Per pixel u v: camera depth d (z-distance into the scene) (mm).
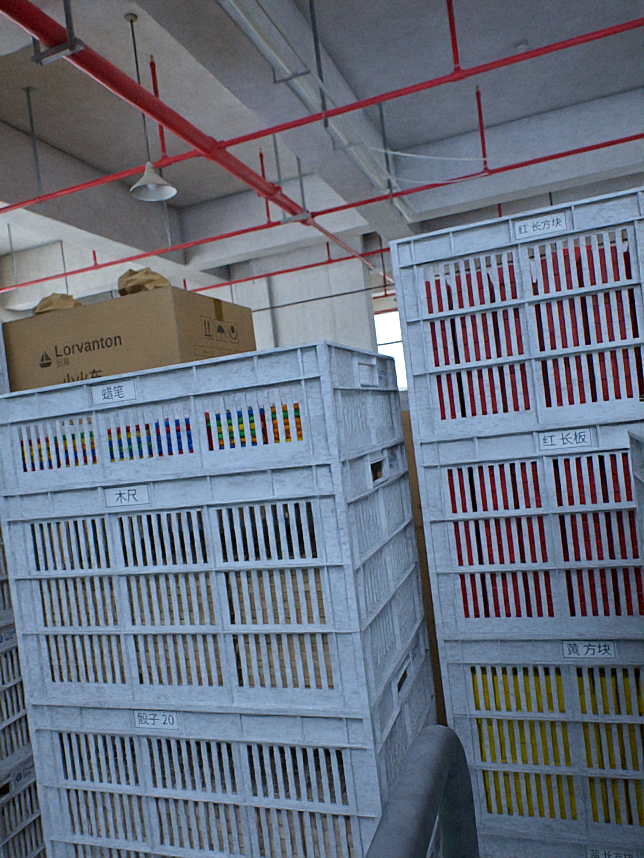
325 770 911
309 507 1324
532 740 1118
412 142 6733
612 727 1062
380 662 976
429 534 1136
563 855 1101
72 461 1025
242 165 4714
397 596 1115
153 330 1607
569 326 1047
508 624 1108
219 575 949
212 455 940
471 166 6657
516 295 1084
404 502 1224
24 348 1749
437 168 6772
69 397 1020
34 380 1743
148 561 989
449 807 470
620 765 1062
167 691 992
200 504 942
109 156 6197
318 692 907
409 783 366
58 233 6112
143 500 985
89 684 1041
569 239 1039
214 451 939
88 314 1671
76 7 3045
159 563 982
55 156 5856
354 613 873
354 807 891
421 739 415
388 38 4818
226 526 940
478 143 6620
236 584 942
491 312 1111
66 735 1064
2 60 4509
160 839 1016
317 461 877
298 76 3725
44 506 1050
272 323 8670
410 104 5895
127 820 1033
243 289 8747
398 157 6900
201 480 949
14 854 1600
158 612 989
